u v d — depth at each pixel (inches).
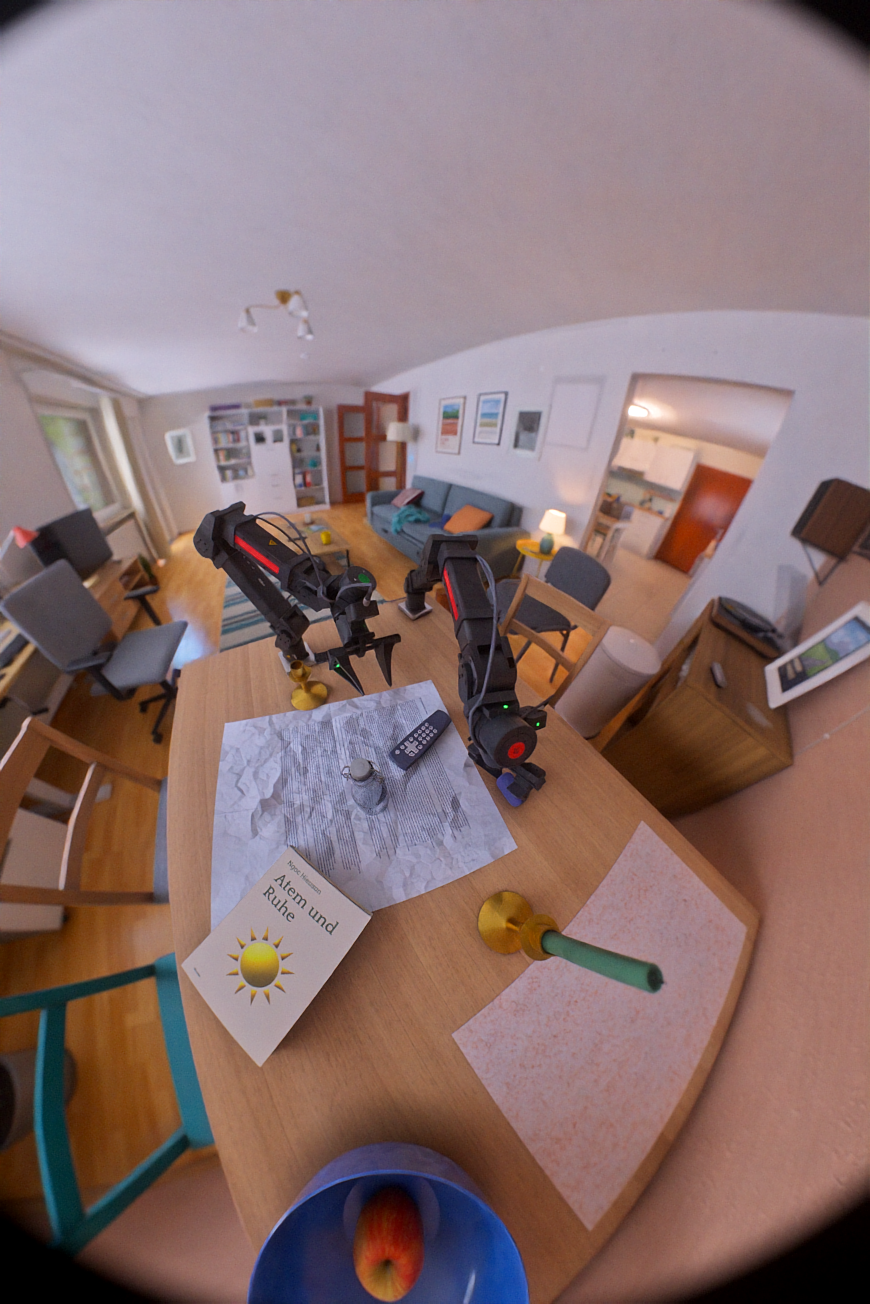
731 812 16.63
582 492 69.29
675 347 31.68
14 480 26.57
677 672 36.38
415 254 29.43
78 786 26.82
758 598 36.22
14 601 16.81
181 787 13.43
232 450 135.61
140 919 16.42
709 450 105.99
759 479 29.82
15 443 24.96
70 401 41.18
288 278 33.69
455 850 12.96
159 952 14.29
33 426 29.23
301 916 8.62
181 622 44.73
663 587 120.62
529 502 88.13
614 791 15.47
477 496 95.03
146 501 89.42
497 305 45.85
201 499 142.13
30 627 18.93
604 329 41.53
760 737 15.66
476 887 11.19
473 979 7.26
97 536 54.52
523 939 6.55
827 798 7.56
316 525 96.18
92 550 51.80
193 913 7.84
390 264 32.56
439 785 16.45
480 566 85.98
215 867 10.15
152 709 44.58
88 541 50.07
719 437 87.22
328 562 93.94
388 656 17.94
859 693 8.99
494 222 19.88
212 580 93.47
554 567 59.65
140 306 26.87
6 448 22.81
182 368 69.04
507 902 10.15
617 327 38.87
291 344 71.46
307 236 22.56
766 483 28.90
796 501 25.00
